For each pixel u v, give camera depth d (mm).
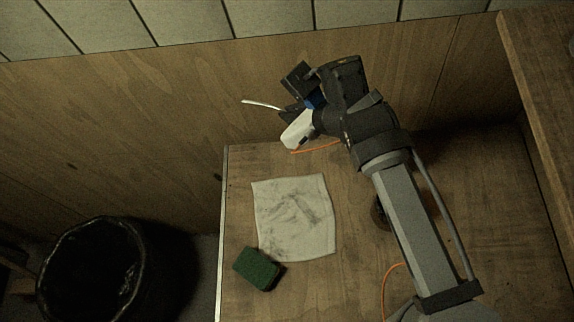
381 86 885
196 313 1715
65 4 663
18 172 1232
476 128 999
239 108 949
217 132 1047
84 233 1470
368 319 840
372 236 913
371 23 716
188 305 1734
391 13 697
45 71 812
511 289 832
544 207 897
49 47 750
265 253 923
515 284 836
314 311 859
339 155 1011
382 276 873
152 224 1736
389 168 458
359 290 867
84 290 1523
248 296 888
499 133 986
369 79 862
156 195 1434
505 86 898
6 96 884
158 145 1101
